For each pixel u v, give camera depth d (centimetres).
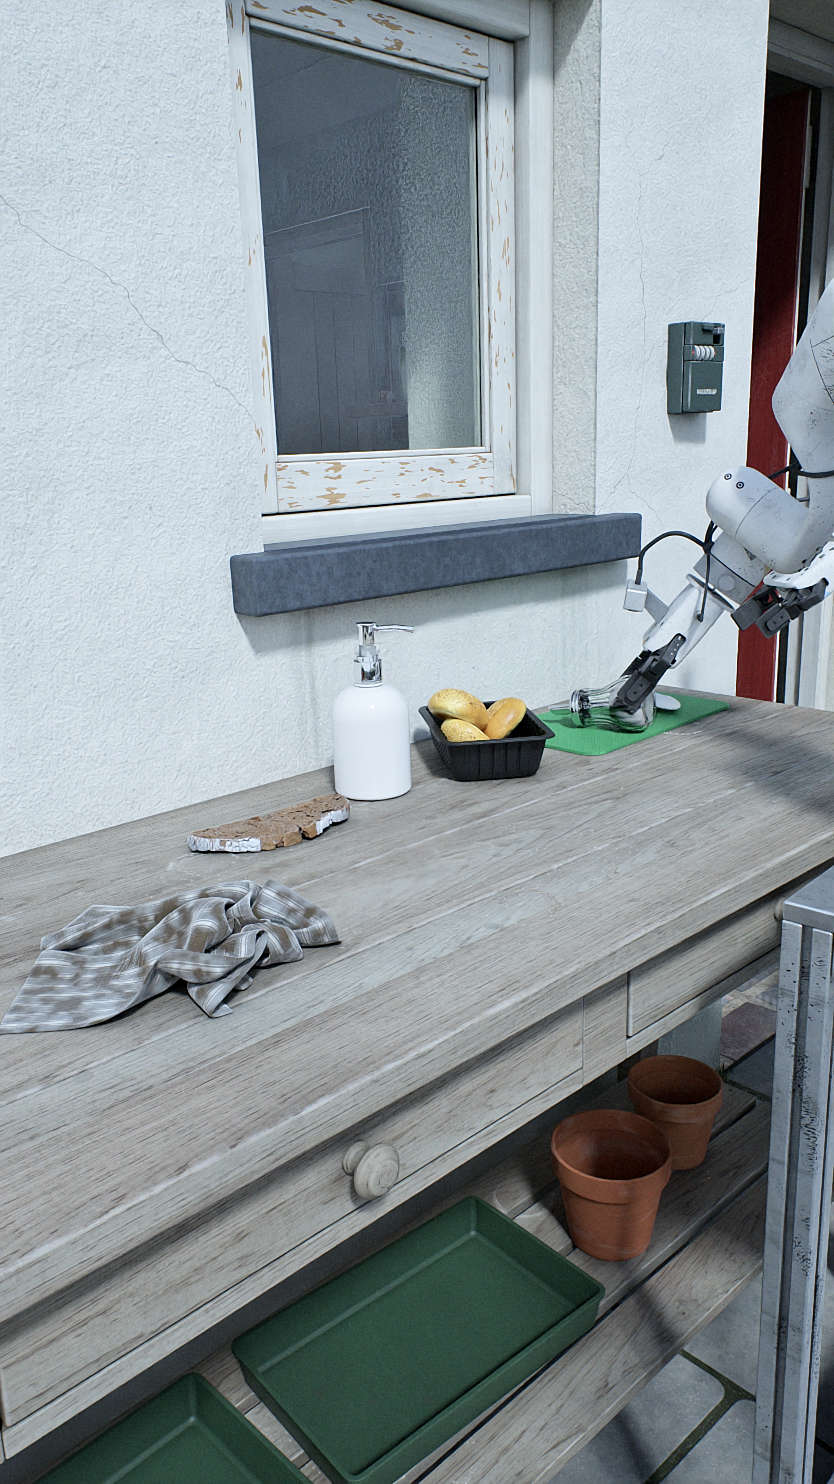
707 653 190.1
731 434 183.4
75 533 108.8
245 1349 122.0
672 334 167.0
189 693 120.9
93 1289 62.6
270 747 129.3
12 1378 60.0
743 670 295.5
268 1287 72.2
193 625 119.4
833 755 132.8
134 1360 65.7
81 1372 63.0
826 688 288.8
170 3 106.4
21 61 97.9
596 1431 116.2
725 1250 139.0
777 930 112.3
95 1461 109.7
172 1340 67.4
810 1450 100.5
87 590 110.5
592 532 156.2
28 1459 123.6
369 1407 118.0
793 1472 98.5
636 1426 143.0
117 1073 70.4
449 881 98.9
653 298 163.7
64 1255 56.0
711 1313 130.0
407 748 122.6
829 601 281.7
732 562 133.1
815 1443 139.9
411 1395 119.3
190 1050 72.7
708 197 168.3
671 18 155.6
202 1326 68.9
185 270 112.1
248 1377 120.0
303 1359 124.4
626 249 157.3
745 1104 168.8
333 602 126.6
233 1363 124.6
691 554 181.4
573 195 155.5
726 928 105.1
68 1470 107.7
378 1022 75.4
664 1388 148.4
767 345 272.3
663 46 155.2
